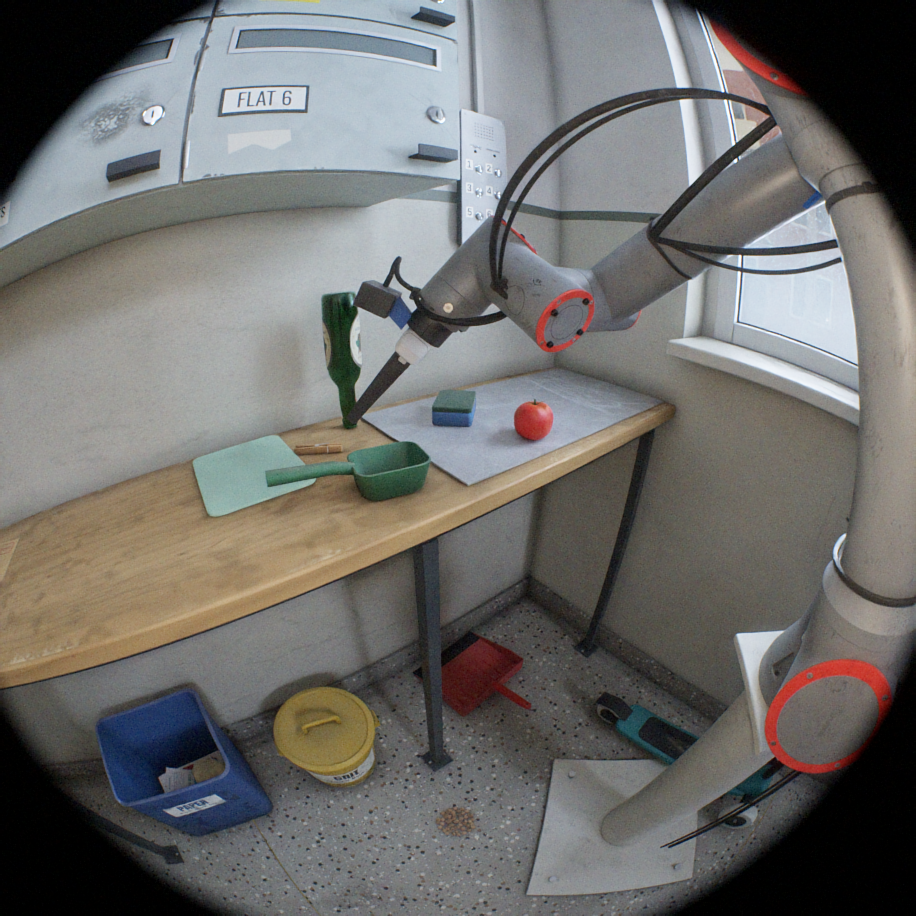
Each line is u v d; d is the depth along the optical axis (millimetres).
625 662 1075
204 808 484
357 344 608
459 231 724
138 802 358
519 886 483
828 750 111
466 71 570
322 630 889
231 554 382
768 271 225
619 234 768
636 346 836
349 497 486
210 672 726
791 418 577
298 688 907
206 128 238
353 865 538
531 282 388
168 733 627
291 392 660
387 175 384
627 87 559
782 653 289
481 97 607
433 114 363
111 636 256
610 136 667
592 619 1089
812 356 578
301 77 261
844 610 136
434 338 498
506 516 1158
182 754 658
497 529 1154
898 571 99
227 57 199
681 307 715
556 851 559
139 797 424
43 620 240
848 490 485
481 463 553
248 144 273
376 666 1040
